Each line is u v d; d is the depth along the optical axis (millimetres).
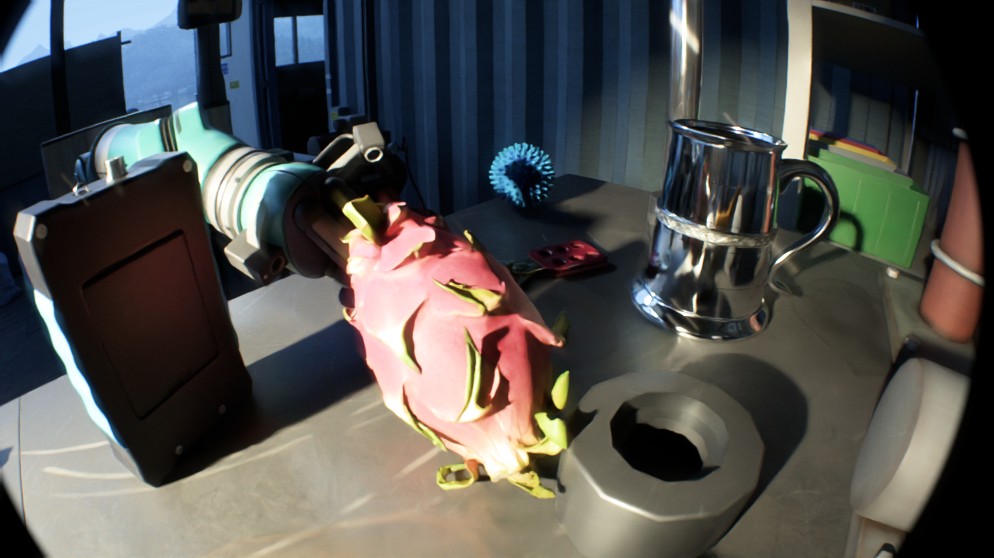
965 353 180
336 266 261
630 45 1484
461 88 2140
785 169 235
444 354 156
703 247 248
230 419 202
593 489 127
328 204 231
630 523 120
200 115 262
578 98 1719
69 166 443
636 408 167
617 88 1624
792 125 467
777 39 1100
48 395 192
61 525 116
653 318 278
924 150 784
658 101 1517
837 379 208
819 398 197
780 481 154
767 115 1242
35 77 2058
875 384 196
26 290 2176
